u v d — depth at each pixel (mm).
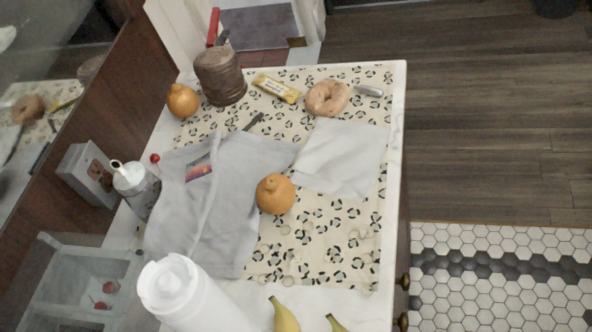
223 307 517
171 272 468
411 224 1726
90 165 747
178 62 1113
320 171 817
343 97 881
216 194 843
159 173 912
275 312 657
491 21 2279
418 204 1769
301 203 791
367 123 863
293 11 2303
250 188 833
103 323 624
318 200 786
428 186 1805
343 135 853
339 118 887
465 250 1617
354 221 746
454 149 1880
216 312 502
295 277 712
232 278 736
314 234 749
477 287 1532
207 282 486
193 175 871
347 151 829
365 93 898
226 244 768
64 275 716
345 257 712
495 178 1760
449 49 2230
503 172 1764
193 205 833
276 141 887
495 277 1537
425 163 1872
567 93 1913
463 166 1822
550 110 1883
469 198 1733
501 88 2011
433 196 1774
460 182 1783
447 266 1599
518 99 1954
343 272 698
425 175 1839
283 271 722
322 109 882
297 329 634
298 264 722
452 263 1600
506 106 1947
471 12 2353
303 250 731
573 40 2080
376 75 933
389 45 2347
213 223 797
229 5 2337
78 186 754
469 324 1468
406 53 2283
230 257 750
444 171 1829
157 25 1026
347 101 888
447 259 1613
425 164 1870
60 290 708
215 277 739
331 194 785
